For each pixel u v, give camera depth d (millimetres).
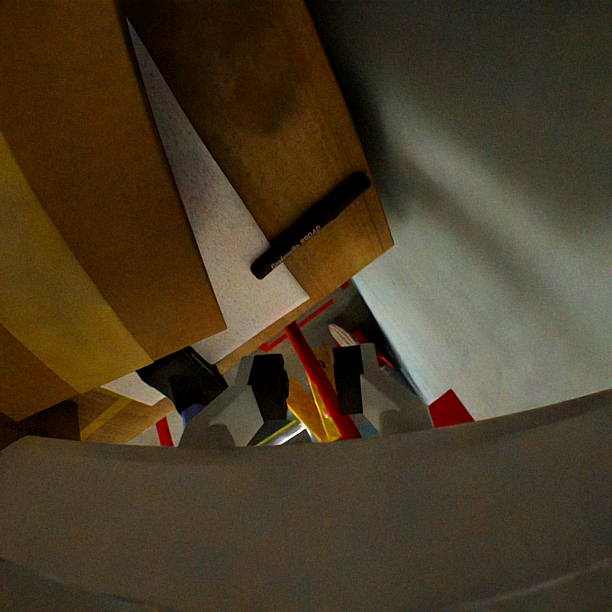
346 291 1862
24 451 74
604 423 58
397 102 197
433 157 205
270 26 160
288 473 66
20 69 61
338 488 61
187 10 134
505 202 163
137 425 367
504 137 131
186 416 278
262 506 60
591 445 55
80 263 110
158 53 143
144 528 56
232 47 159
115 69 76
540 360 232
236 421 101
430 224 288
